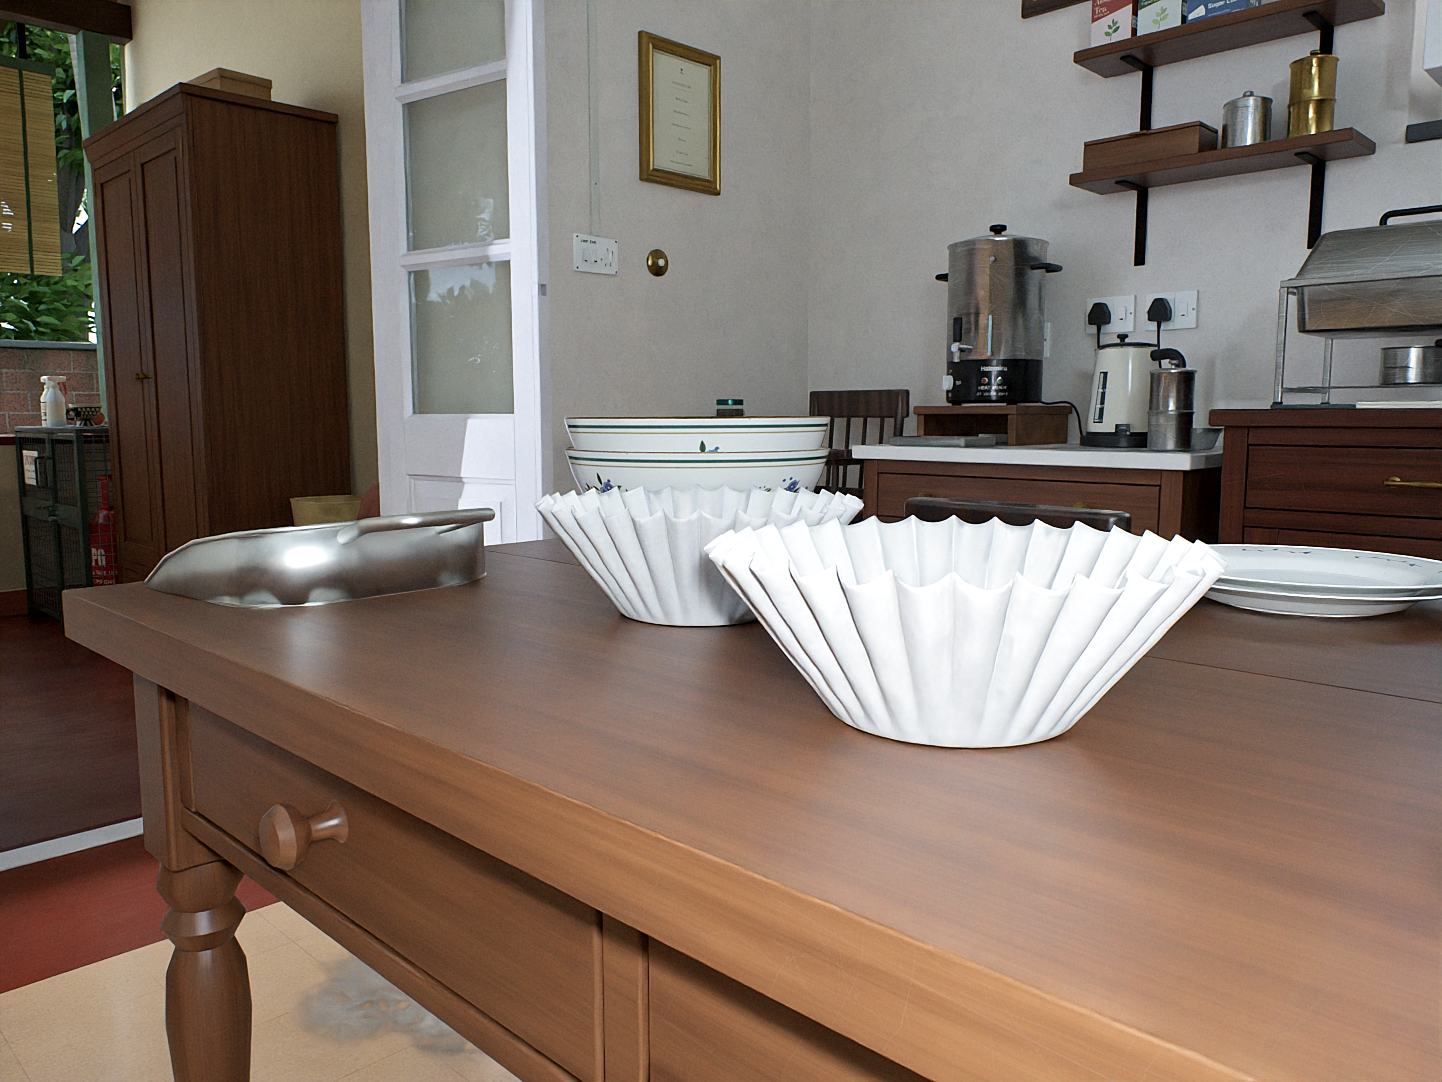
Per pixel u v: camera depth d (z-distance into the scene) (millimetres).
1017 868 273
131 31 4847
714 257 2828
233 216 3332
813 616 358
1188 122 2199
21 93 4763
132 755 2739
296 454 3535
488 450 2334
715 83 2756
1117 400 2250
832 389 3079
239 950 739
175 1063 723
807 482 876
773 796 324
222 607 641
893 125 2859
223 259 3321
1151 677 469
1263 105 2124
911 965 238
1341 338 2004
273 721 477
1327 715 410
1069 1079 212
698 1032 348
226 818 633
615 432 833
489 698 436
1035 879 267
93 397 11559
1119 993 214
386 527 618
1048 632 328
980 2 2651
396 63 2395
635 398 2671
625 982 373
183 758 677
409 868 478
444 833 453
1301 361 2211
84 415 4272
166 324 3476
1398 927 242
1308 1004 210
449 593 689
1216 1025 203
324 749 442
